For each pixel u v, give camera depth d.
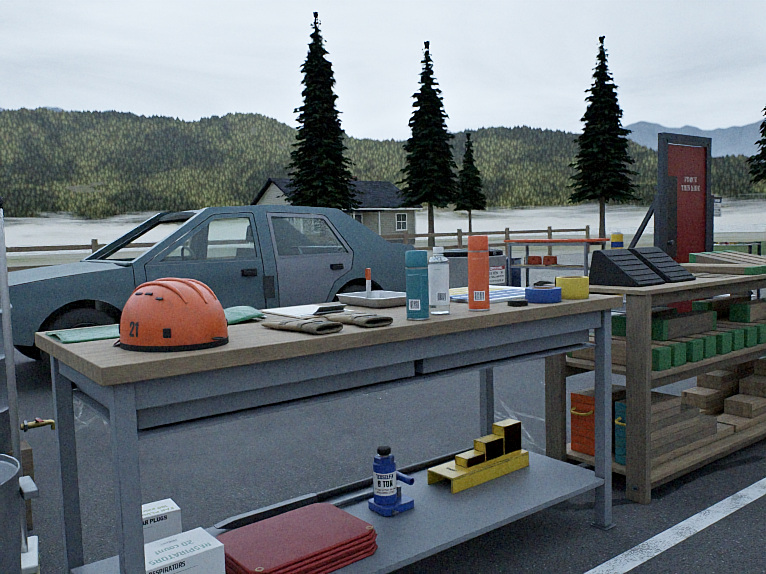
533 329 2.207
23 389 5.138
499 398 4.443
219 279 5.764
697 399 3.564
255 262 5.974
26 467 2.673
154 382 1.463
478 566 2.238
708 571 2.163
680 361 2.830
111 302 5.215
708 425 3.089
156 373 1.425
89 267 5.451
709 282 2.900
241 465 3.292
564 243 10.016
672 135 7.709
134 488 1.437
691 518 2.553
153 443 3.687
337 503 2.276
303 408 4.335
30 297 4.891
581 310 2.291
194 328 1.530
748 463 3.117
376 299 2.237
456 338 2.000
